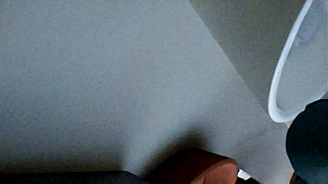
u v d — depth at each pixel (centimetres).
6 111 25.1
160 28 31.1
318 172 10.5
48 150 29.3
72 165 31.9
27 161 28.4
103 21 26.9
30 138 27.6
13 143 26.8
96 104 30.4
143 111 34.8
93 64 28.2
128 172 36.3
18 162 27.9
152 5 29.3
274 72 20.6
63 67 26.5
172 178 39.8
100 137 32.6
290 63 27.1
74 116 29.4
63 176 30.2
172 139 40.3
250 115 50.2
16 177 27.2
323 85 27.2
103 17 26.7
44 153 29.2
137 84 32.5
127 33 28.9
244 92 46.0
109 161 35.0
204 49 36.4
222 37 22.8
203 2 23.0
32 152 28.3
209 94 40.9
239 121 48.9
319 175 10.5
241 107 47.4
